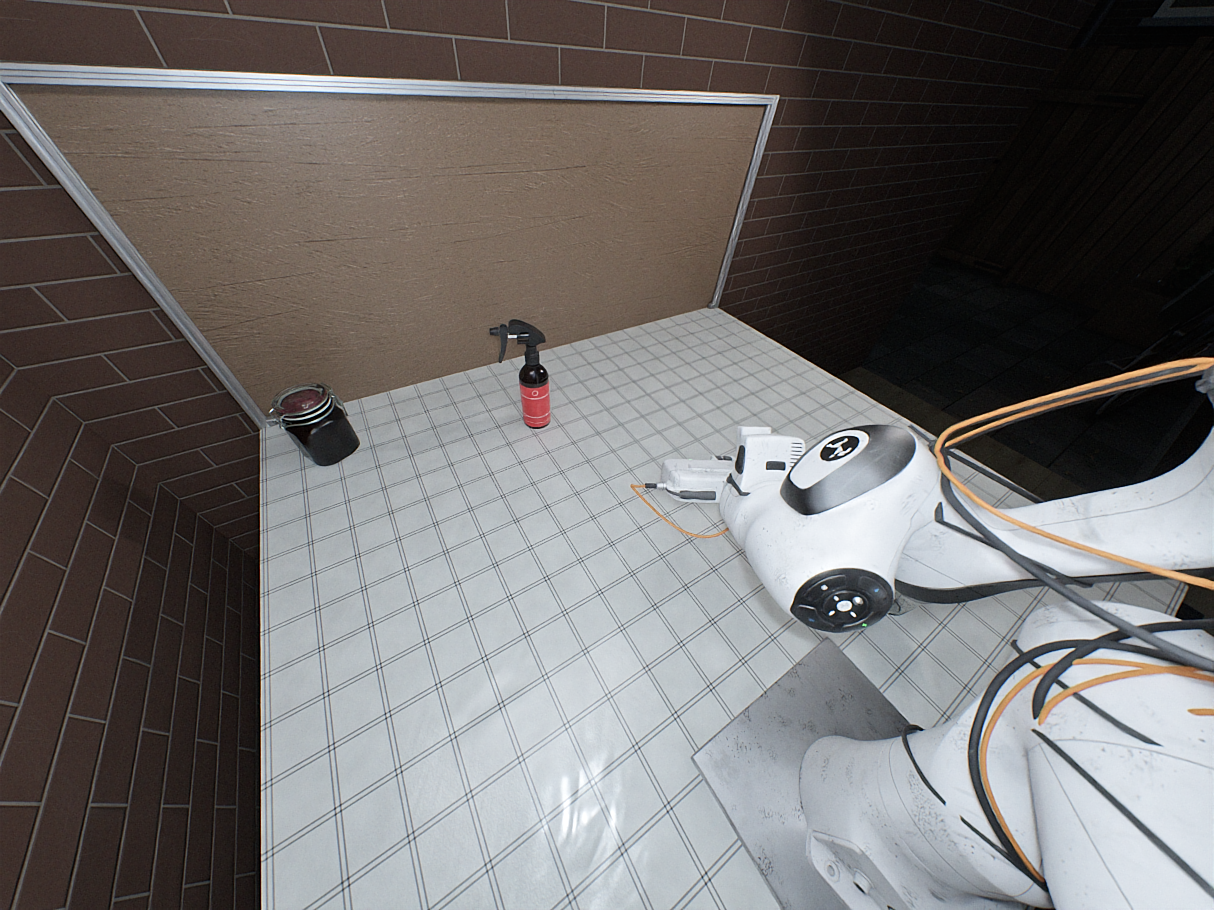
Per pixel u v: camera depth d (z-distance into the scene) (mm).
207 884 643
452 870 421
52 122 510
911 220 1947
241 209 652
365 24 632
